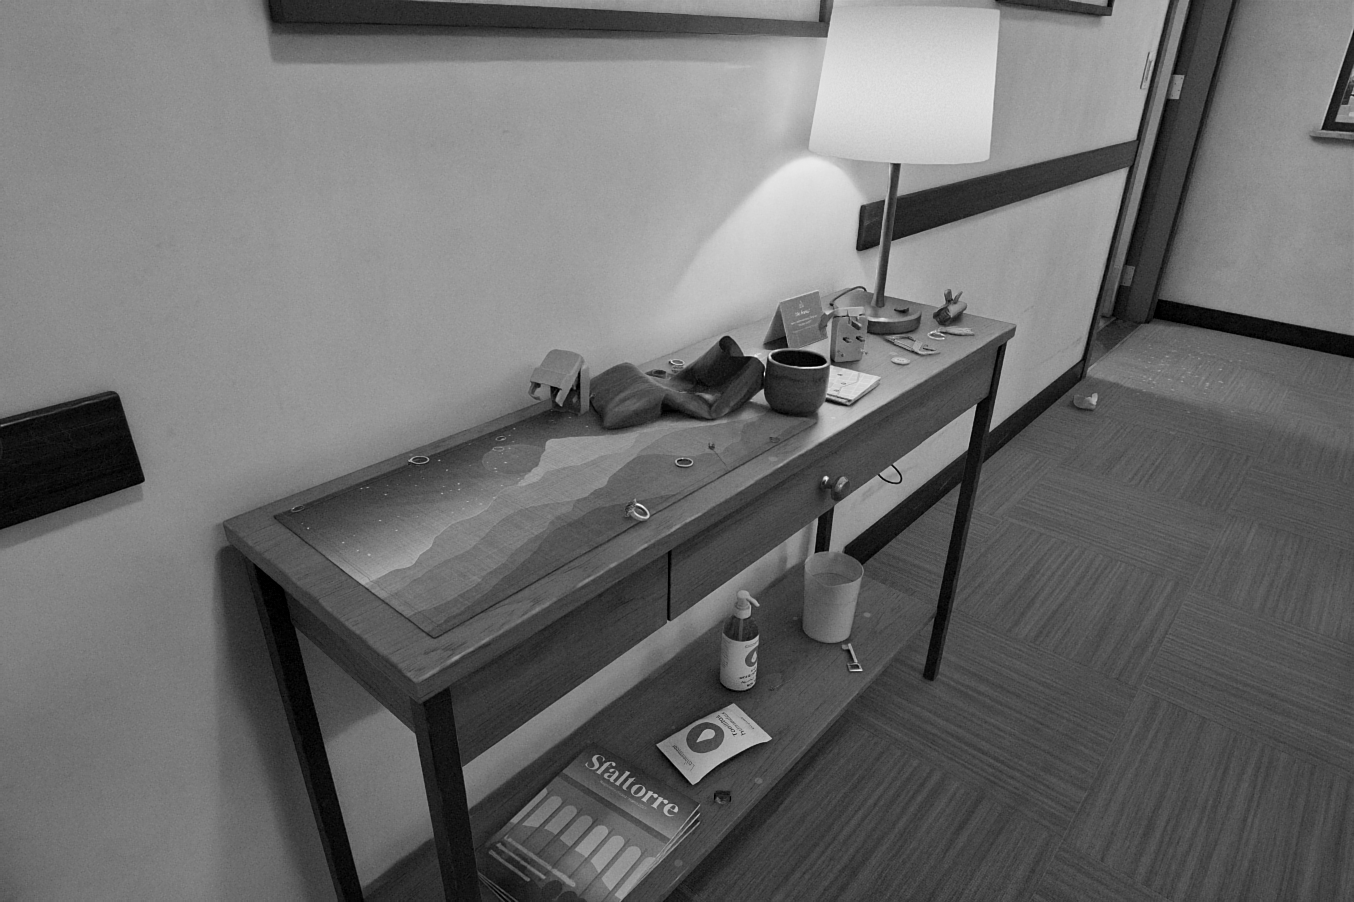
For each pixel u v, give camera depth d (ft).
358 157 2.680
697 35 3.680
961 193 6.263
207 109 2.303
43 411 2.194
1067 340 10.118
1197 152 12.402
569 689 2.560
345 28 2.520
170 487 2.549
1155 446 9.333
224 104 2.332
